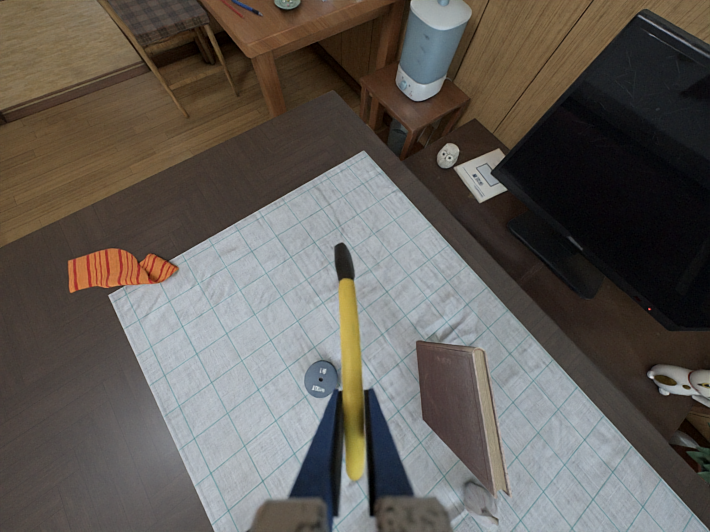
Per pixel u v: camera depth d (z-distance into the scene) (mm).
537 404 500
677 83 451
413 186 659
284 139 688
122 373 480
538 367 524
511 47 852
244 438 455
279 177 646
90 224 576
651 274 669
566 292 816
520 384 511
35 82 1606
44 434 442
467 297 566
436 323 543
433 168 953
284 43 820
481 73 980
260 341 511
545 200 777
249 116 1610
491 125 1066
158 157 1469
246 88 1689
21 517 405
